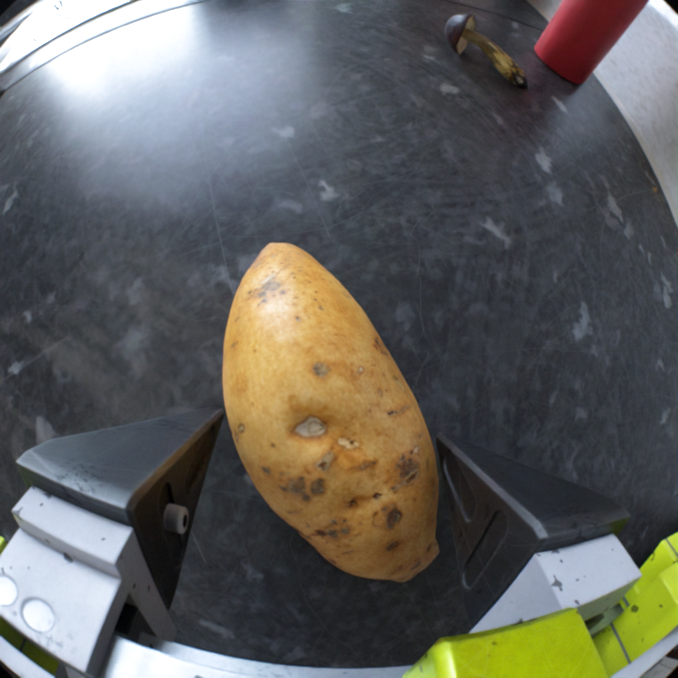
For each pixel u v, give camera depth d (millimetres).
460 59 169
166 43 154
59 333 121
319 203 140
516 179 153
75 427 116
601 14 99
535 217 150
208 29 158
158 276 129
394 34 168
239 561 115
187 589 110
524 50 184
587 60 151
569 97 177
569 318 143
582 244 151
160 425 76
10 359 116
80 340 122
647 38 104
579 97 180
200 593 110
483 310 139
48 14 182
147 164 137
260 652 107
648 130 168
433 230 143
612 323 146
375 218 141
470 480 77
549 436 133
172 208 135
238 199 138
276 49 156
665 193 174
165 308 128
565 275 147
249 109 146
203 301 130
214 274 132
